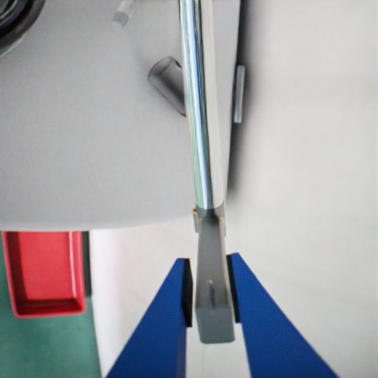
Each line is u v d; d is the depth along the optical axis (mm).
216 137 200
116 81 413
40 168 346
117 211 407
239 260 133
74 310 855
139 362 74
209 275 145
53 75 361
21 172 331
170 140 463
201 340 121
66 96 371
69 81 374
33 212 336
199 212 215
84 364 875
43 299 827
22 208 327
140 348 80
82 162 381
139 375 68
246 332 88
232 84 540
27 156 337
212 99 192
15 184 325
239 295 108
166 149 458
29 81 342
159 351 79
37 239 848
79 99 381
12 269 778
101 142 398
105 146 401
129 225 421
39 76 350
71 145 373
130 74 426
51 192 353
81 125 382
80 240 895
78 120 380
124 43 421
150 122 444
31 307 787
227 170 532
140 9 436
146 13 442
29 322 781
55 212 354
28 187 335
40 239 854
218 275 145
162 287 115
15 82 331
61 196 361
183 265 132
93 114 393
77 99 380
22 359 745
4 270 762
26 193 333
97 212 389
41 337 797
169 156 461
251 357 76
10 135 325
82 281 882
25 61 339
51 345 813
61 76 367
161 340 85
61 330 848
